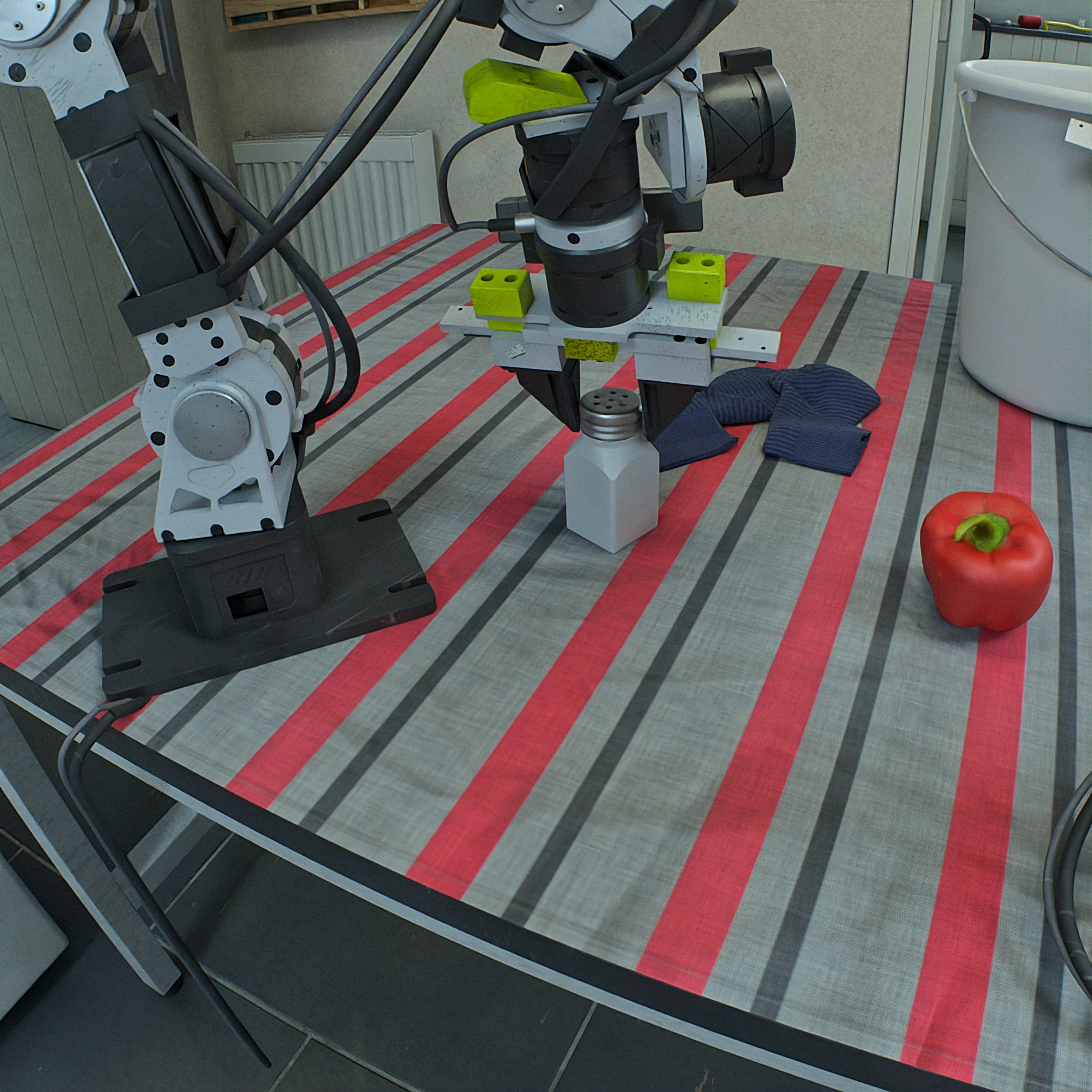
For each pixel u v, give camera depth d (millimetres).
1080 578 523
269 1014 1007
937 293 951
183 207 368
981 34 3155
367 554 573
